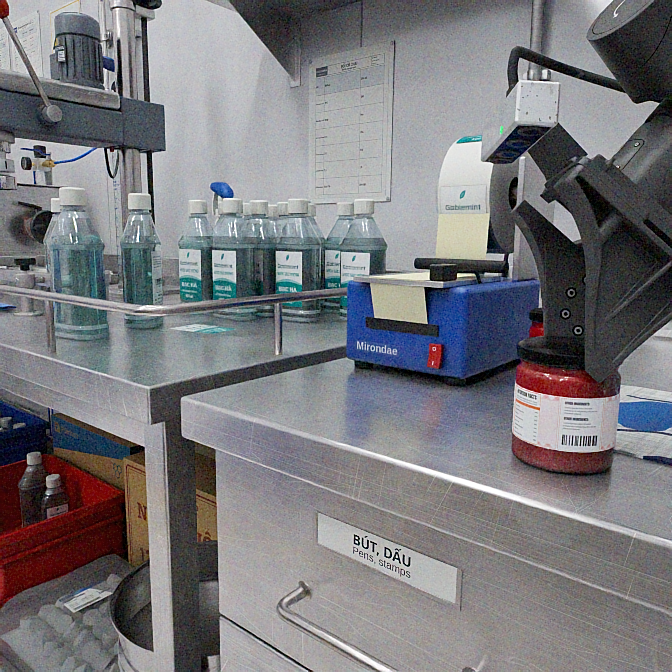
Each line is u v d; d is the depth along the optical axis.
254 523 0.546
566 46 0.998
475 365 0.598
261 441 0.480
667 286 0.348
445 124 1.156
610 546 0.313
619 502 0.338
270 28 1.305
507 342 0.653
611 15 0.363
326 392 0.566
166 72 1.684
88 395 0.656
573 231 1.027
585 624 0.357
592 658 0.357
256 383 0.597
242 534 0.559
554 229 0.428
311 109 1.360
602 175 0.329
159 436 0.630
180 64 1.640
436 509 0.380
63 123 1.266
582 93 0.991
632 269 0.348
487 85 1.093
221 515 0.577
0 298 1.325
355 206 0.997
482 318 0.598
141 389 0.585
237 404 0.523
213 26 1.538
